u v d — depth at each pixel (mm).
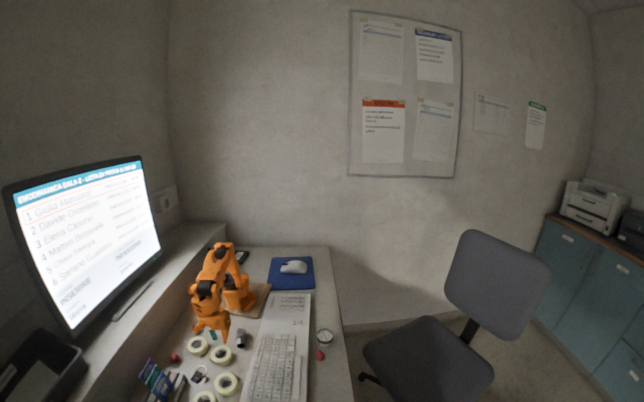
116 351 289
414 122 929
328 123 929
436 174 1014
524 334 1101
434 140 958
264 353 471
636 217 496
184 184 975
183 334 509
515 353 979
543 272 490
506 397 723
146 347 394
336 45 818
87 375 211
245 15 746
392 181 1029
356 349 1226
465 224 1133
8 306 152
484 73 865
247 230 1070
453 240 1162
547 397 606
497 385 813
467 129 959
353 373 1058
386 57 829
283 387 388
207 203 1013
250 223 1059
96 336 302
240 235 1077
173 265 622
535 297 504
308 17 770
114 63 482
